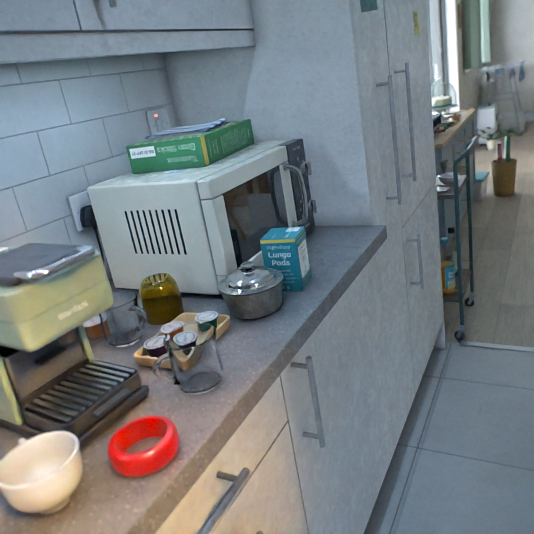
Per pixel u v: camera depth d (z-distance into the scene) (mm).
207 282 1063
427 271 2026
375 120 1397
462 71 6479
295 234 1029
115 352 925
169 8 1035
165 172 1126
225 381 777
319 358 1081
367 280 1358
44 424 680
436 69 5424
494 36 7738
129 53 945
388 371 1552
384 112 1471
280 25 1299
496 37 7731
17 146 1085
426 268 2009
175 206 1027
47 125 1149
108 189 1094
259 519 865
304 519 1027
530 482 1617
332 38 1252
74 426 661
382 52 1444
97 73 1273
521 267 3100
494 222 3925
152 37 998
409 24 1707
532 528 1467
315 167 1398
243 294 924
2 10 721
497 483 1634
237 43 1267
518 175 5096
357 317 1292
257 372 786
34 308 622
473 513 1545
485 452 1764
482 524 1505
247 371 793
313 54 1288
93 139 1265
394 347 1608
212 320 913
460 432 1874
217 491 752
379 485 1487
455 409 1996
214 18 1173
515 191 4600
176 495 606
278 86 1361
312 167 1402
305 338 921
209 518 671
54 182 1168
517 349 2300
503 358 2259
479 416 1937
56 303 647
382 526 1554
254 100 1408
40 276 602
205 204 991
